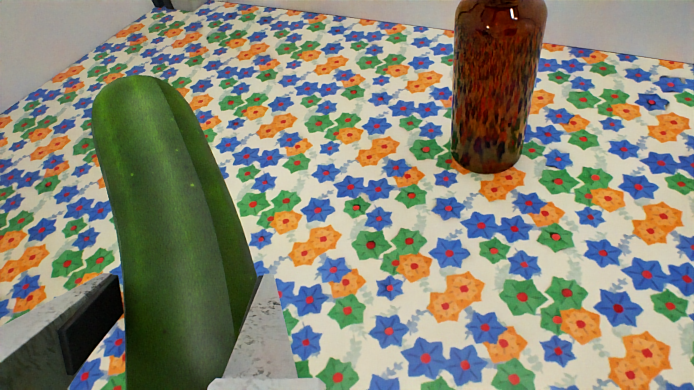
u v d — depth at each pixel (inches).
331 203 11.17
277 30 17.43
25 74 16.45
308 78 14.95
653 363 7.74
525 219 10.10
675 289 8.57
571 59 13.81
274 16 18.25
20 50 16.09
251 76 15.49
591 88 12.78
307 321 9.14
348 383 8.22
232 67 16.05
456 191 10.90
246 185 11.98
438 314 8.88
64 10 17.04
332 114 13.51
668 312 8.29
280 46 16.58
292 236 10.64
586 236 9.60
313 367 8.50
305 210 11.13
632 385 7.56
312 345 8.79
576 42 14.06
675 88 12.34
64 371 4.78
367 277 9.64
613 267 9.05
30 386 4.23
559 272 9.13
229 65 16.16
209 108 14.55
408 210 10.71
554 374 7.85
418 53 15.09
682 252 9.06
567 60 13.80
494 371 8.02
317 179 11.78
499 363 8.10
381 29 16.45
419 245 10.01
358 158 12.10
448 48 15.06
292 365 3.90
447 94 13.43
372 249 10.10
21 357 4.11
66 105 15.86
